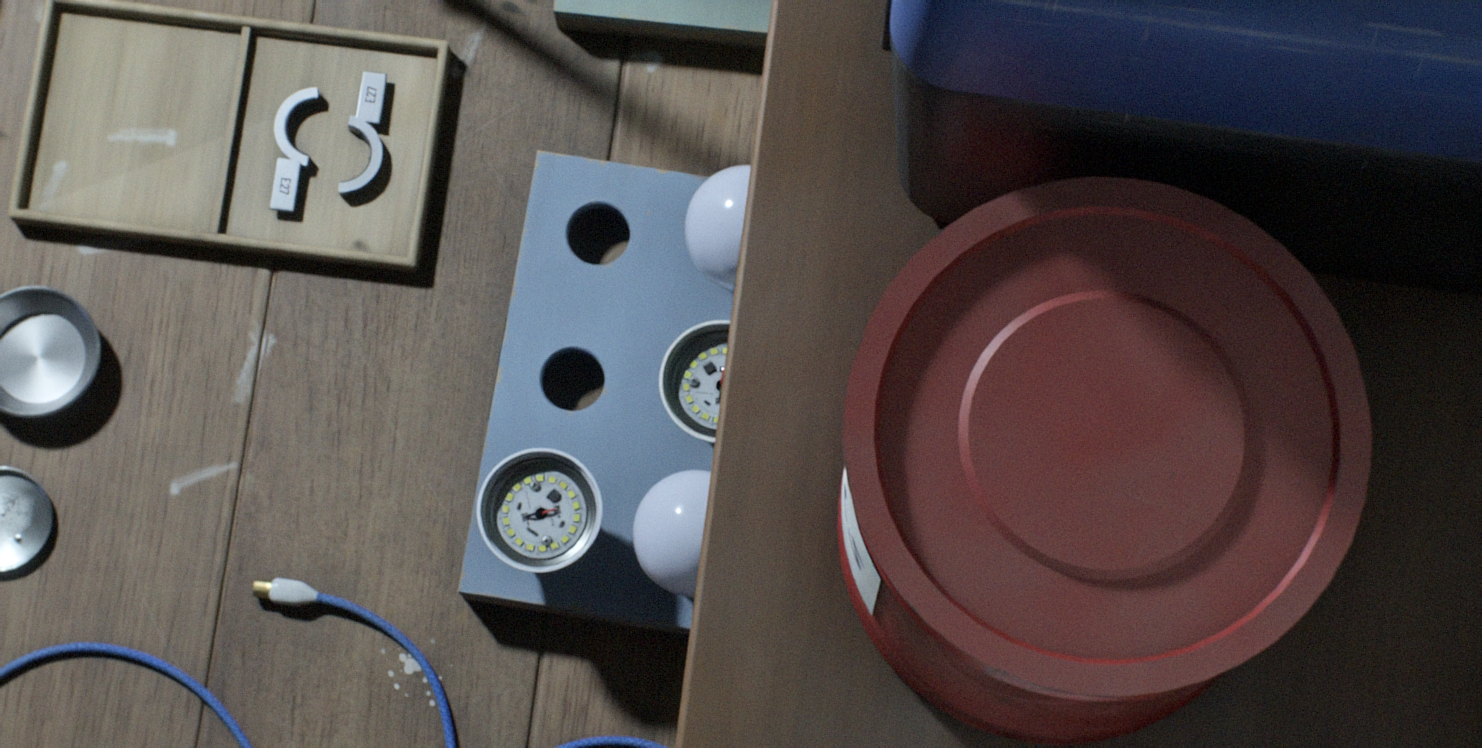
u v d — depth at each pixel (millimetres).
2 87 1605
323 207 1584
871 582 679
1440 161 636
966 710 716
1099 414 636
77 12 1606
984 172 700
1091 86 623
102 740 1538
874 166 763
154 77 1599
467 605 1549
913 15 615
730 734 736
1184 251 644
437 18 1610
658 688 1540
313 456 1565
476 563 1524
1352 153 640
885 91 767
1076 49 605
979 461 635
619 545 1525
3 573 1555
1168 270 643
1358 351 752
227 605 1550
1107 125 645
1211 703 736
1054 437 635
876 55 768
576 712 1538
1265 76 605
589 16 1582
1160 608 629
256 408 1570
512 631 1546
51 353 1572
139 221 1584
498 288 1581
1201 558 631
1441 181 652
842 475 728
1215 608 629
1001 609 629
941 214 749
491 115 1599
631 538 1525
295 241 1581
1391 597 741
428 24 1609
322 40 1601
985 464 634
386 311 1579
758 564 744
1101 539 631
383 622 1542
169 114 1595
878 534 631
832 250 759
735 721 736
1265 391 638
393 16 1610
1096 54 606
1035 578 631
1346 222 698
